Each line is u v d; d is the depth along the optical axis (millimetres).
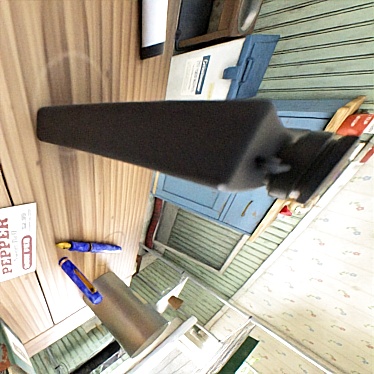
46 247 199
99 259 266
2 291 202
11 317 235
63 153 151
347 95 684
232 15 720
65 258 219
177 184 1234
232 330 1387
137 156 65
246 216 935
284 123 674
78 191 181
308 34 701
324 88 729
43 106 124
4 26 92
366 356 924
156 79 156
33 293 231
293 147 52
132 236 280
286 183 54
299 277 1090
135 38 128
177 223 1787
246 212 928
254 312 1436
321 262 971
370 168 709
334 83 700
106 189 198
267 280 1266
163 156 57
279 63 810
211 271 1653
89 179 179
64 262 215
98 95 139
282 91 846
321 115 584
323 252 949
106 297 268
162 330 257
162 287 1811
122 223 248
